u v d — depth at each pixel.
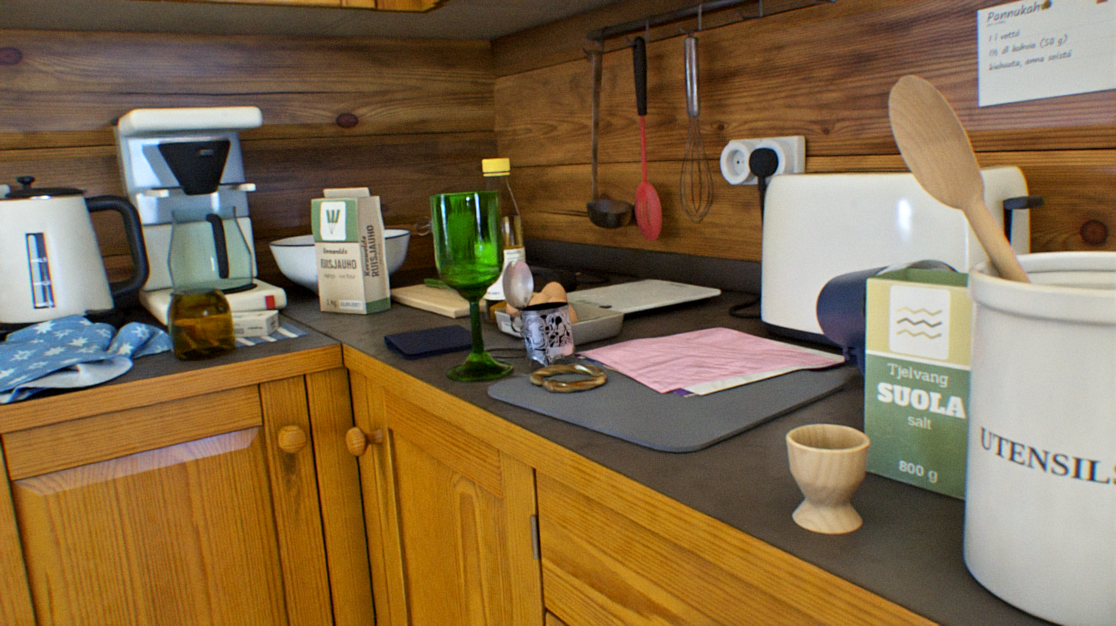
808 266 0.929
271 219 1.637
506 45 1.796
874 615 0.430
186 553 1.040
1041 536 0.391
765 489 0.567
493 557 0.833
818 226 0.910
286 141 1.640
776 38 1.184
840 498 0.500
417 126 1.784
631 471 0.613
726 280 1.319
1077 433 0.372
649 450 0.652
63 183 1.435
